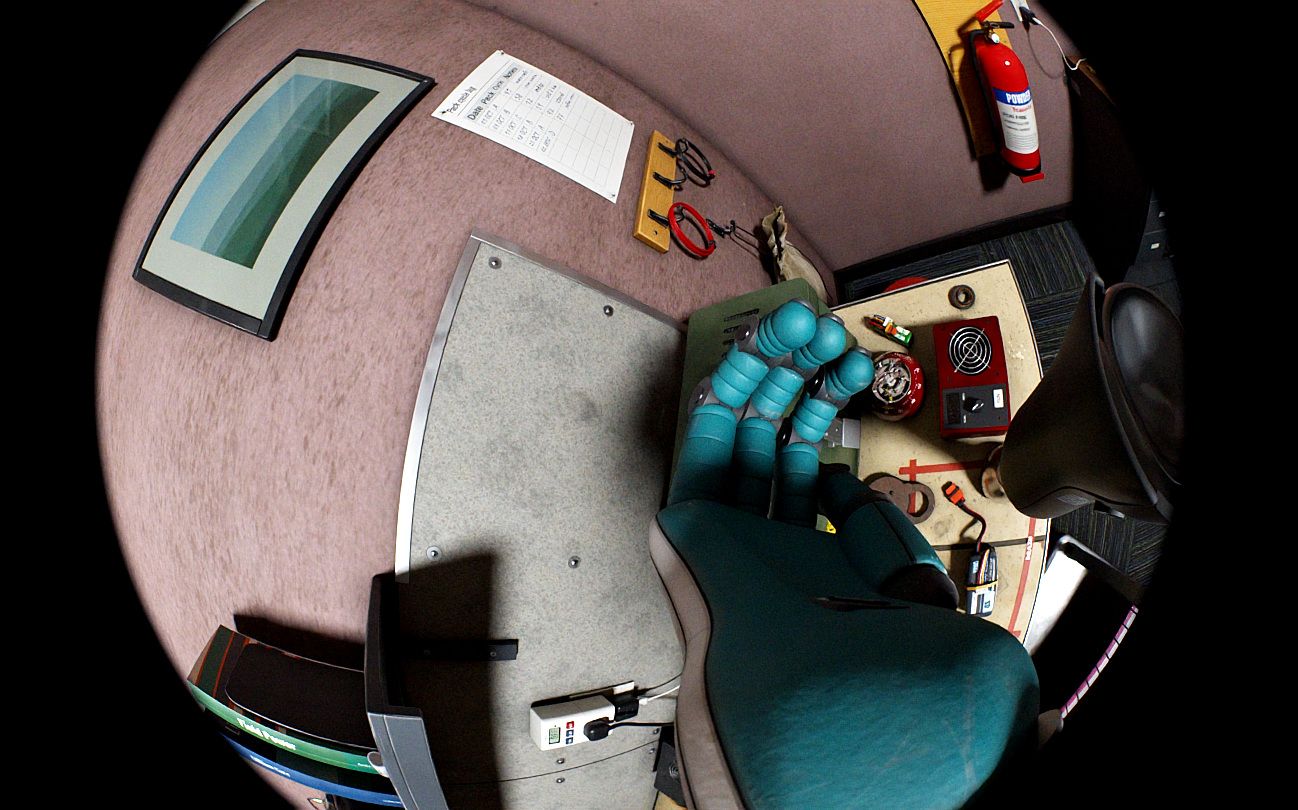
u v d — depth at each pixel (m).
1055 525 0.420
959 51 0.256
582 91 0.545
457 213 0.371
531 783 0.244
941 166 0.632
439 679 0.247
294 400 0.226
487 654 0.285
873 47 0.394
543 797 0.240
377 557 0.257
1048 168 0.349
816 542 0.081
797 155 0.802
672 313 0.590
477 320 0.369
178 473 0.092
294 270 0.221
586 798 0.277
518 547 0.354
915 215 0.863
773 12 0.401
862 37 0.381
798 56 0.500
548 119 0.477
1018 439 0.091
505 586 0.333
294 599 0.173
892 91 0.488
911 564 0.051
